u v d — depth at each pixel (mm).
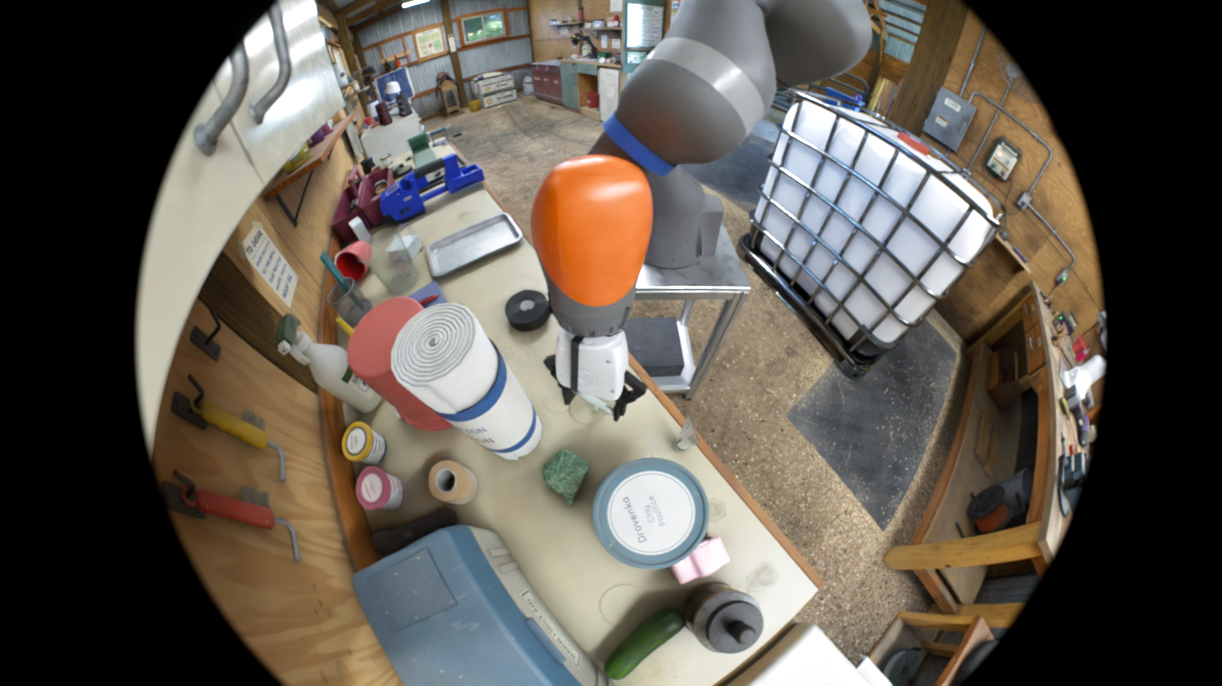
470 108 4501
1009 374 1113
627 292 333
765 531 408
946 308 1737
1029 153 570
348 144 1238
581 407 533
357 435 418
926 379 1477
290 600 140
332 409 459
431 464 461
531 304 640
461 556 256
